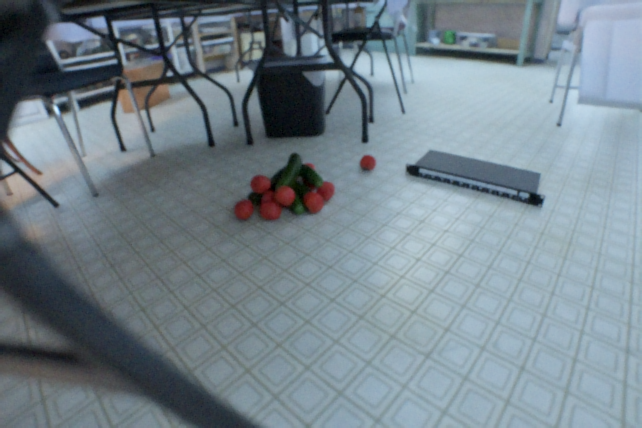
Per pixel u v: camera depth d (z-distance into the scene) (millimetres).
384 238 897
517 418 464
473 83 2694
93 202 1196
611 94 1208
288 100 1530
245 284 775
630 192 1024
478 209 990
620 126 1642
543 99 2198
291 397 531
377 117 1865
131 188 1277
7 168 1650
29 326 675
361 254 846
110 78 1378
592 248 792
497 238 861
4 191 1367
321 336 638
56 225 1064
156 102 2711
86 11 1310
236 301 729
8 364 204
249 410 512
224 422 205
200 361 596
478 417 474
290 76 1464
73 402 522
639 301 632
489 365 550
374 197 1087
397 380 545
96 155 1691
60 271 165
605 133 1550
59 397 531
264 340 636
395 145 1475
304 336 640
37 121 2719
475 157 1327
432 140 1512
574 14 1494
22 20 253
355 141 1543
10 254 141
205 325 672
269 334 648
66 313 157
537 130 1607
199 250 897
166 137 1836
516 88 2525
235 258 860
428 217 969
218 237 946
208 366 587
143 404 520
